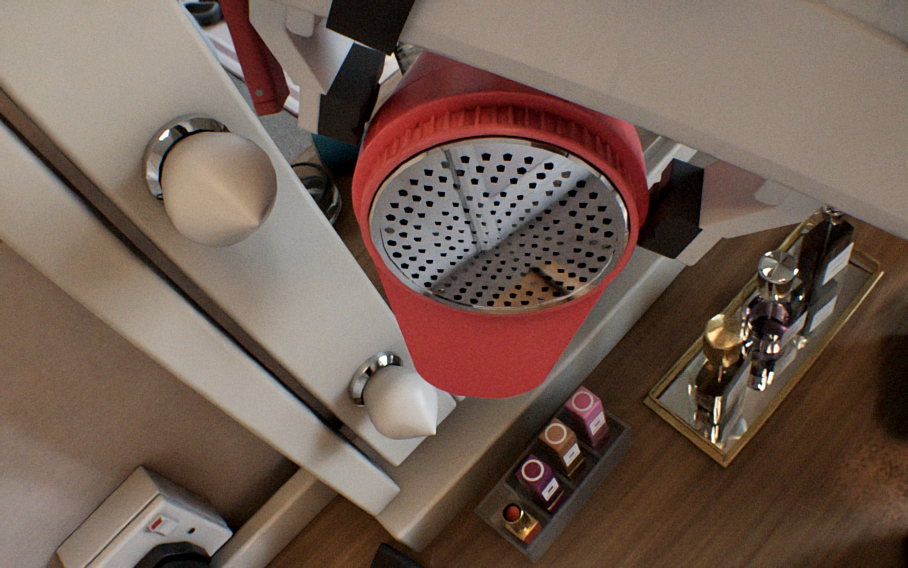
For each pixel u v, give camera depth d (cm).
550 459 50.6
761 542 46.3
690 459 50.8
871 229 55.6
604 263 17.6
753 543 46.4
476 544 52.1
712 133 12.3
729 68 11.0
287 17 13.6
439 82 15.6
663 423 52.8
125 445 43.8
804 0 9.6
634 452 52.3
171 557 44.9
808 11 9.7
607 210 16.1
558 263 17.7
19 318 34.3
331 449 41.5
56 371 37.5
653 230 17.0
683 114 12.1
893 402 48.2
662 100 12.0
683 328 56.3
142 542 43.9
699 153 58.3
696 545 47.6
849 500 45.8
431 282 18.7
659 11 10.5
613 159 15.8
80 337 37.5
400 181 15.9
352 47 16.4
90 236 24.2
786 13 9.8
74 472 41.9
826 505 46.2
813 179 12.4
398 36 12.2
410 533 49.5
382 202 16.5
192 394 45.7
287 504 53.1
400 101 16.0
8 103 28.6
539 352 22.5
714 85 11.4
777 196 14.2
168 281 29.3
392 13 11.7
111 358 39.7
